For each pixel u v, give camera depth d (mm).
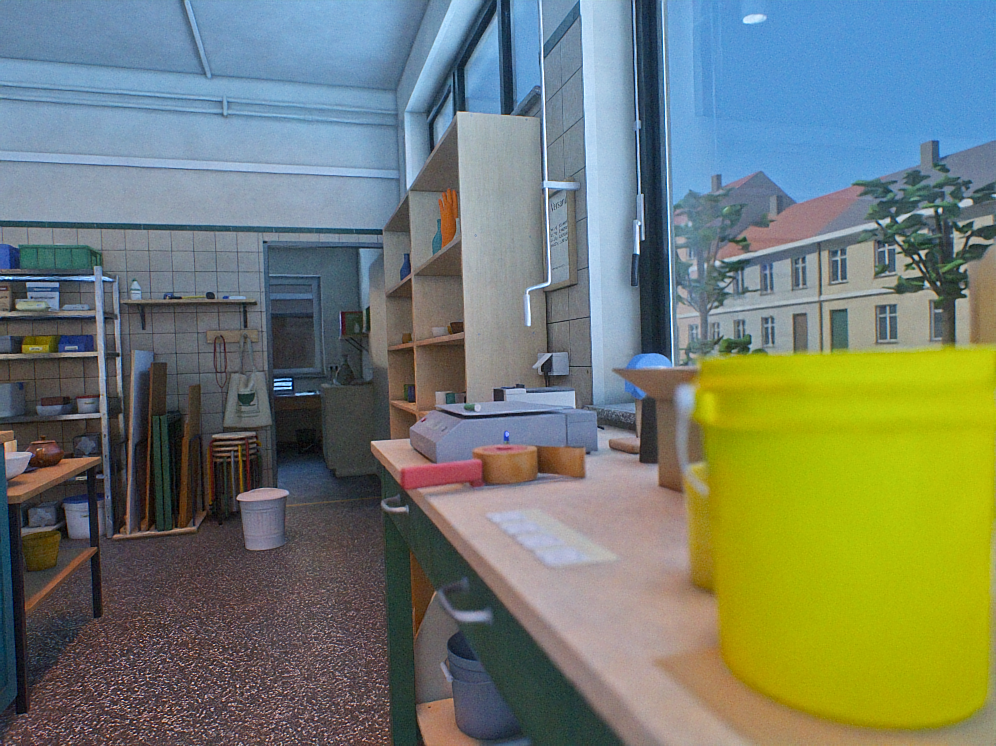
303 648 2554
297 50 4568
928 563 339
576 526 787
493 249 2270
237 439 4723
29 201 4582
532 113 2395
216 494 4823
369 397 6479
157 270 4820
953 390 327
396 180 5317
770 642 376
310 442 8157
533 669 617
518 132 2292
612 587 577
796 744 339
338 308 8844
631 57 2026
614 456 1315
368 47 4561
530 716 631
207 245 4915
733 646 406
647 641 467
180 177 4857
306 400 8067
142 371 4469
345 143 5198
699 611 517
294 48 4538
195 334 4898
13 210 4555
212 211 4923
